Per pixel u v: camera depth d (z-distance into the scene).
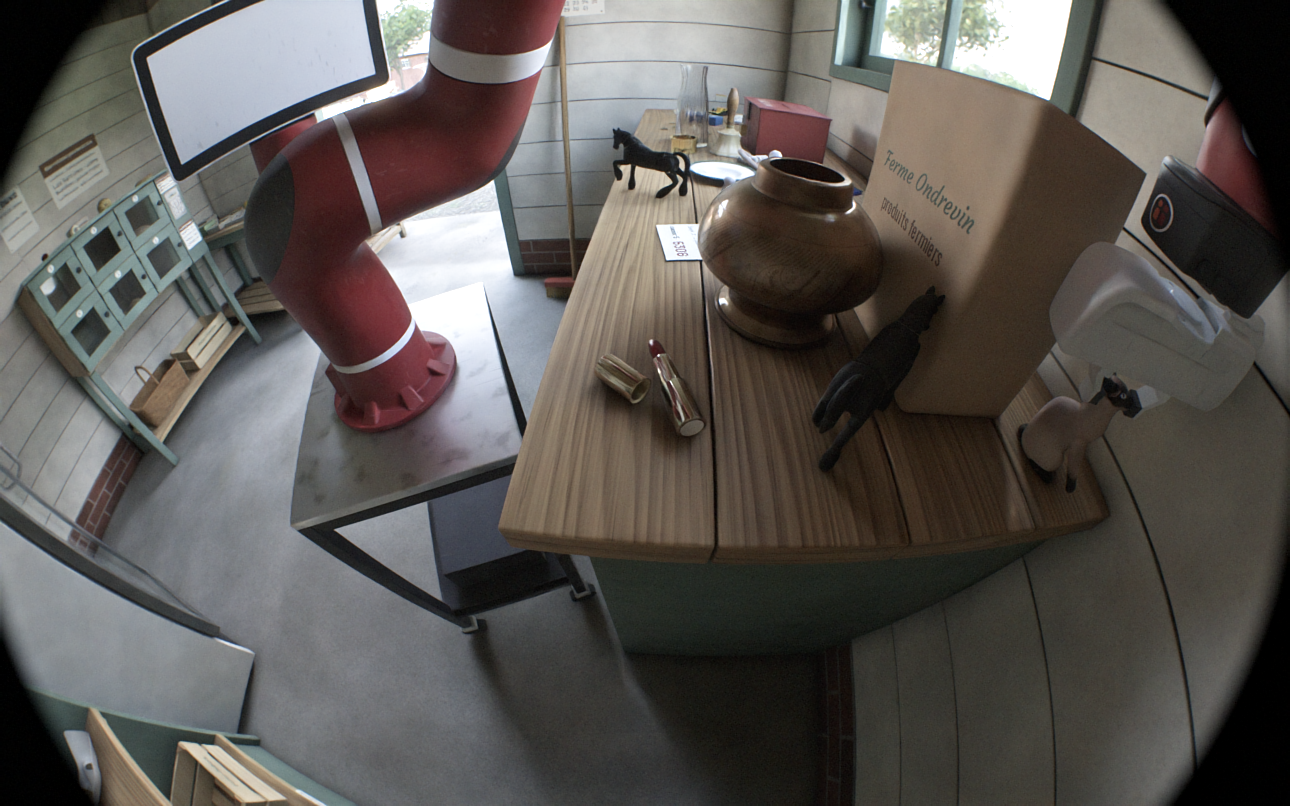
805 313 0.292
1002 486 0.242
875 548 0.228
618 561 0.323
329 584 1.003
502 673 0.886
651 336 0.357
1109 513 0.206
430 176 0.305
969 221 0.192
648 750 0.760
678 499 0.253
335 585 1.004
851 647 0.725
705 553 0.239
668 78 1.287
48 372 0.574
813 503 0.247
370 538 1.123
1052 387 0.309
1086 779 0.106
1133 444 0.188
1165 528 0.135
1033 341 0.216
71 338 0.573
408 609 0.983
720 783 0.691
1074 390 0.274
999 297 0.197
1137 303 0.103
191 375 1.467
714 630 0.579
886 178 0.292
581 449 0.280
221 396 1.579
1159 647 0.102
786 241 0.260
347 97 0.267
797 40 1.013
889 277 0.309
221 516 1.111
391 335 0.453
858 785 0.502
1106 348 0.141
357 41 0.232
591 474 0.266
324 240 0.280
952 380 0.260
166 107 0.130
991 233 0.171
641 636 0.670
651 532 0.239
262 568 1.001
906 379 0.286
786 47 1.111
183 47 0.105
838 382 0.233
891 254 0.302
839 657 0.765
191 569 0.933
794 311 0.292
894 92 0.242
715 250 0.299
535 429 0.291
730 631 0.585
